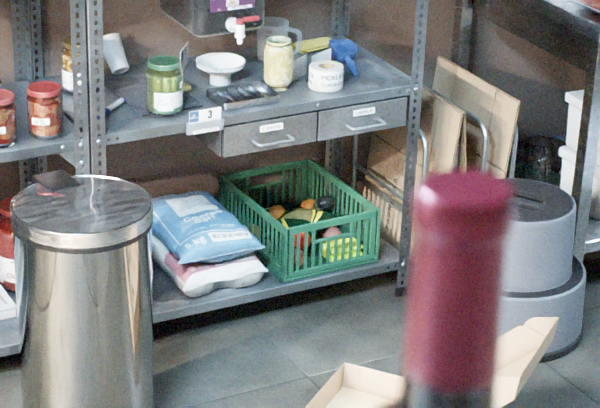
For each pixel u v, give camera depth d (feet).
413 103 14.097
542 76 16.665
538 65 16.576
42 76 13.912
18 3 13.520
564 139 16.888
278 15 14.852
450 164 14.566
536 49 16.472
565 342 14.025
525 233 13.538
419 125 14.953
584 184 14.348
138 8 14.147
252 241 14.063
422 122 14.904
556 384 13.643
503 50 16.275
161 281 14.307
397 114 14.068
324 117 13.715
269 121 13.468
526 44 16.382
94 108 12.638
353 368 13.373
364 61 14.519
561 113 17.007
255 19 13.379
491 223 1.521
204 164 15.171
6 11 13.578
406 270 14.891
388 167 15.499
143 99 13.482
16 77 13.801
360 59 14.564
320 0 14.997
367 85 13.969
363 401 13.296
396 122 14.101
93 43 12.392
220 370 13.691
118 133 12.846
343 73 14.223
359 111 13.851
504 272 1.573
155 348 13.994
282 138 13.604
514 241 13.580
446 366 1.591
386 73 14.254
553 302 13.736
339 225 15.232
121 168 14.763
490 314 1.576
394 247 15.527
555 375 13.777
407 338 1.619
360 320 14.552
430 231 1.536
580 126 14.182
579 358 14.049
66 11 13.836
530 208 13.854
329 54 14.246
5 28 13.639
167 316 13.843
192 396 13.303
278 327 14.392
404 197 14.506
